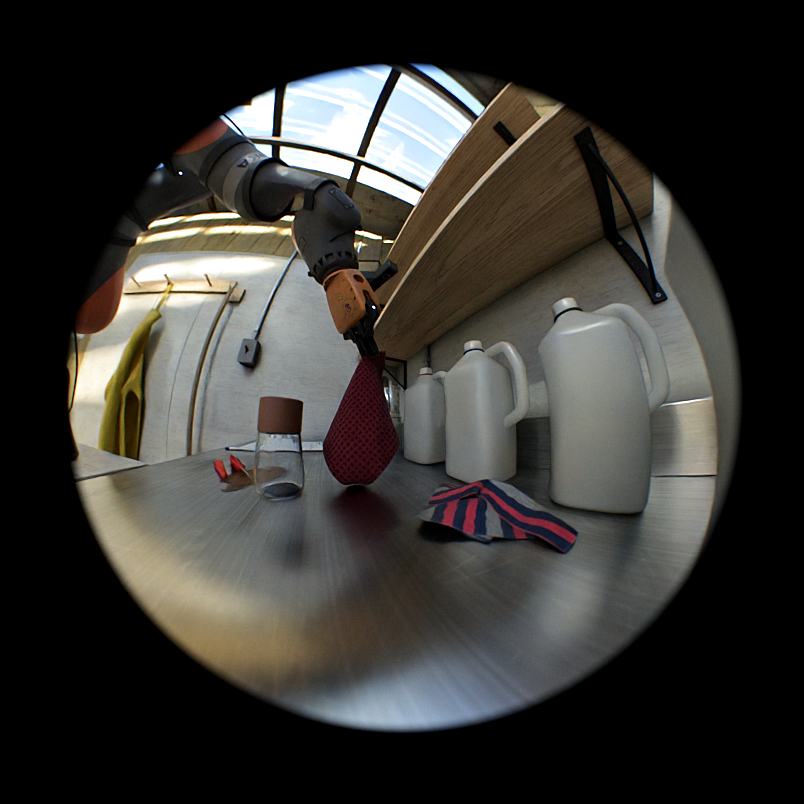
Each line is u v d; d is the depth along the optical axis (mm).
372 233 1017
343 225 176
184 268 300
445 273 286
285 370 621
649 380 85
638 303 83
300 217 148
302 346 672
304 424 635
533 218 126
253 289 549
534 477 184
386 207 832
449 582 53
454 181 208
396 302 388
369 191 670
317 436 655
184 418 345
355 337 275
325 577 52
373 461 207
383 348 667
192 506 60
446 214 316
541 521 80
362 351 278
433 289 338
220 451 238
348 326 263
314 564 60
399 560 73
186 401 358
